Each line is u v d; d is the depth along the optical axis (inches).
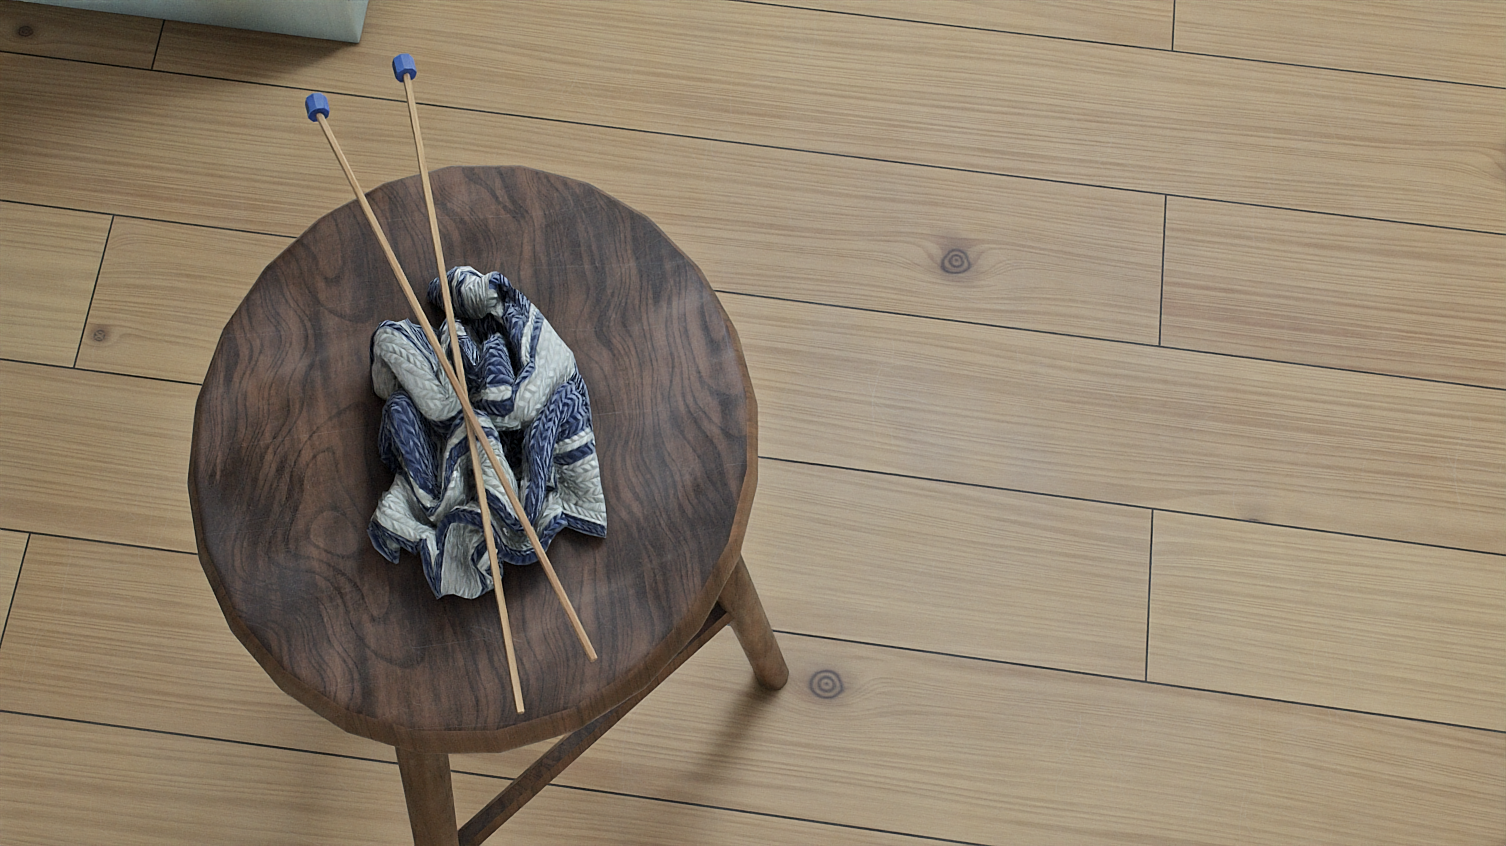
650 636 41.18
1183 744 59.03
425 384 41.43
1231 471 62.18
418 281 44.19
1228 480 62.07
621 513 42.17
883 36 68.02
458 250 44.47
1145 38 67.97
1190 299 64.36
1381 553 61.20
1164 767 58.78
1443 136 66.54
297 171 66.13
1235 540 61.35
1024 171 66.09
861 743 59.04
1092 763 58.82
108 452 62.48
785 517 61.64
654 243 44.52
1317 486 62.00
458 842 50.52
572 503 41.97
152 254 65.01
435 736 40.54
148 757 58.94
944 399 63.09
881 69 67.54
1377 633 60.27
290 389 43.24
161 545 61.35
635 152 66.38
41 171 66.14
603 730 52.54
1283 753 58.93
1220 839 58.01
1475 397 63.09
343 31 67.42
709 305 43.96
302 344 43.63
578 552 41.86
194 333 63.97
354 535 42.01
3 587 60.88
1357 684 59.69
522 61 67.68
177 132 66.68
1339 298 64.36
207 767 58.83
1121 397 63.10
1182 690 59.62
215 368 43.43
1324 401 63.05
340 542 41.95
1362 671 59.84
